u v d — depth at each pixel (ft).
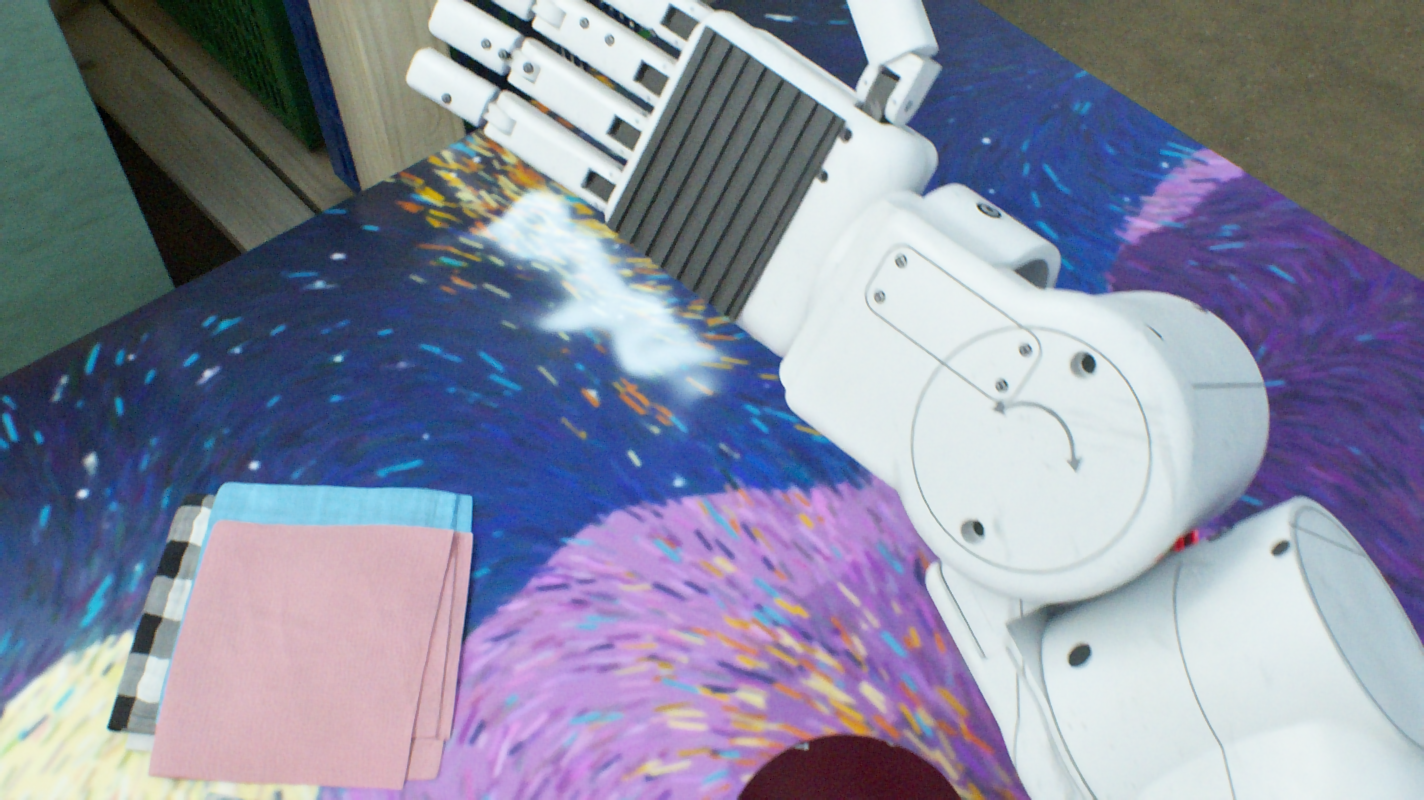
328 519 2.698
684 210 1.702
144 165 6.905
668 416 2.874
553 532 2.725
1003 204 3.184
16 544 2.733
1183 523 1.379
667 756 2.468
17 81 3.252
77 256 3.586
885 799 1.941
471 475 2.802
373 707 2.485
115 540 2.734
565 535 2.721
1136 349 1.347
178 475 2.814
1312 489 2.752
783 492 2.767
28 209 3.439
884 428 1.466
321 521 2.696
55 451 2.851
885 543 2.699
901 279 1.443
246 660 2.523
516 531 2.728
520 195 3.225
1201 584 1.438
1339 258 3.074
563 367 2.948
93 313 3.707
